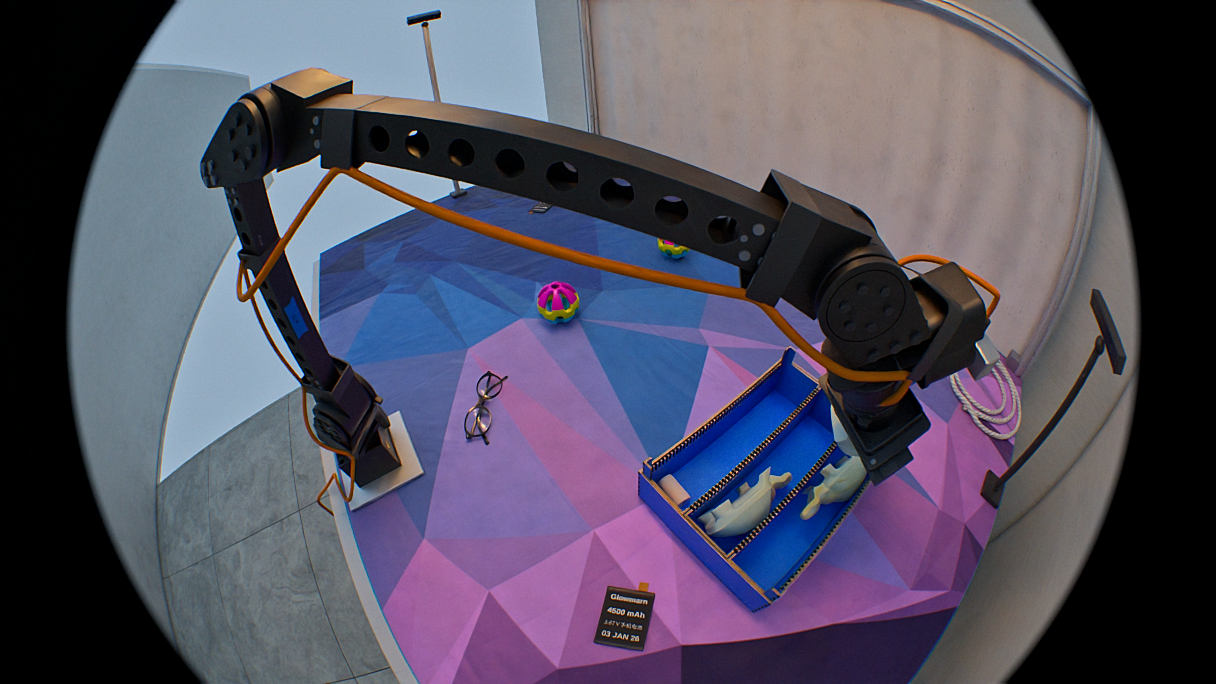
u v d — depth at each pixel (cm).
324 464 54.5
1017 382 51.7
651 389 64.6
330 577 97.6
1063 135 19.9
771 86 89.1
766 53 83.9
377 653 78.3
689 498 47.6
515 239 18.5
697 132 120.5
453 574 41.9
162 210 184.9
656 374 67.0
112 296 83.3
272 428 150.2
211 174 16.5
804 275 18.4
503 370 69.9
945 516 37.9
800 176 98.1
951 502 39.2
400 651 32.3
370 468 50.2
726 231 19.8
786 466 50.8
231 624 59.5
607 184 20.4
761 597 32.3
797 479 48.9
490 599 39.5
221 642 45.9
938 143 57.3
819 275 18.0
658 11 102.2
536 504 50.2
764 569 39.9
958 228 62.5
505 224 115.4
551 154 16.7
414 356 74.1
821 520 43.5
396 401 65.2
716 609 37.1
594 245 101.1
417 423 61.4
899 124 64.6
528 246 18.6
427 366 71.7
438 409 63.7
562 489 51.9
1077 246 26.5
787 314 76.2
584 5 122.6
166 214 196.2
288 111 15.7
